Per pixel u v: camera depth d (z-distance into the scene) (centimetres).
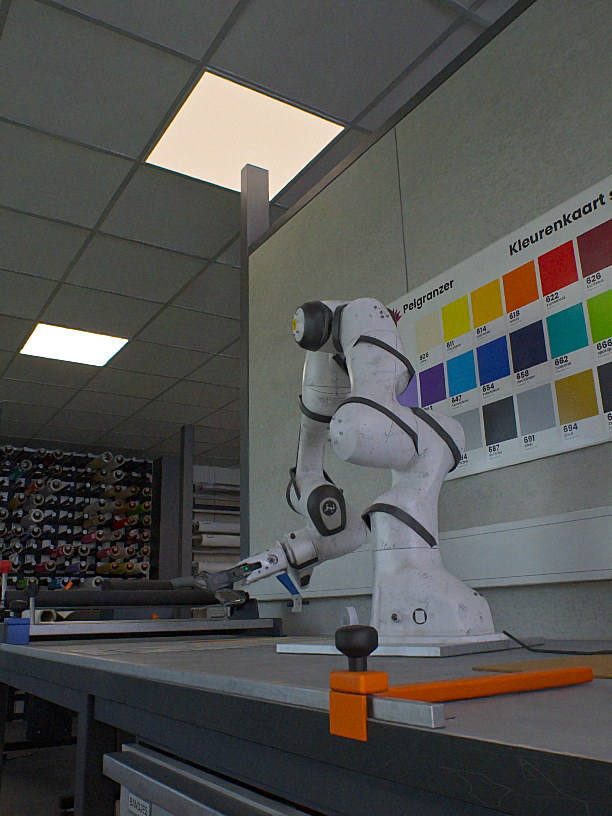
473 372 155.4
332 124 255.9
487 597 144.4
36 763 469.5
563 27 146.8
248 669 80.5
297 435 217.4
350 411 113.8
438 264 171.5
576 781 29.1
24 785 407.4
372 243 196.6
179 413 621.4
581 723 37.2
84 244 334.8
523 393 142.5
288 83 236.3
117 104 243.6
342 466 194.8
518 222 150.8
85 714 106.7
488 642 99.4
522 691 52.2
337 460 197.2
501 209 155.7
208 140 262.8
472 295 158.8
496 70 162.7
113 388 548.8
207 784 70.3
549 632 130.5
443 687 46.9
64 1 201.2
